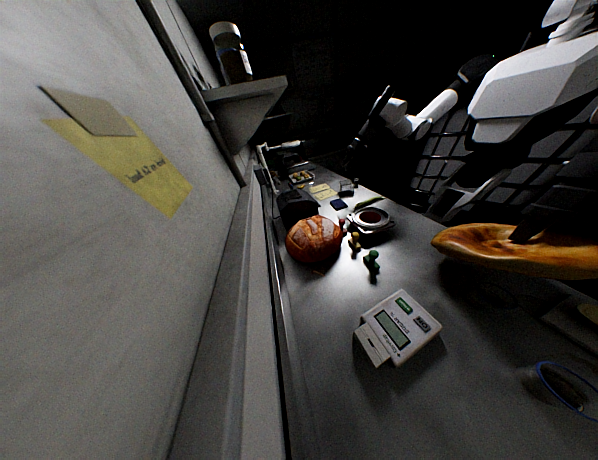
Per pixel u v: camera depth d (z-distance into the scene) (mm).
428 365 244
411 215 558
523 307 279
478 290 276
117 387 62
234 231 225
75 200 70
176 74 248
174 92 216
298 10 1451
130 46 153
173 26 330
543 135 471
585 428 178
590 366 212
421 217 538
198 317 115
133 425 63
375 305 311
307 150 1824
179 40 338
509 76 433
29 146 62
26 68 69
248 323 126
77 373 54
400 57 1986
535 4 5154
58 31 89
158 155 135
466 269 357
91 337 60
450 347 255
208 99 340
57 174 67
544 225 254
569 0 341
